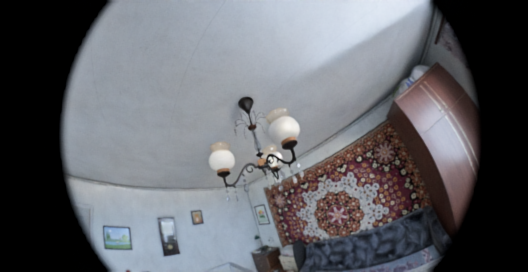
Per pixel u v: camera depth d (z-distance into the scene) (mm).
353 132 1668
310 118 1186
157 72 377
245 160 1615
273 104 856
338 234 1422
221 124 859
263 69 591
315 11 361
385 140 1289
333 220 1560
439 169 439
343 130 1773
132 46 223
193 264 1211
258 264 1827
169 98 517
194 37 339
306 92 843
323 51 568
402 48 566
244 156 1488
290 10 350
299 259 1346
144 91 407
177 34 296
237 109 787
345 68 714
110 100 307
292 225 2035
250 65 549
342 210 1511
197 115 702
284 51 528
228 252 1795
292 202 2167
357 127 1632
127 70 278
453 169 316
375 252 806
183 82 485
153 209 1355
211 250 1618
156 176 1230
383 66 752
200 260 1346
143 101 444
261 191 2808
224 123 861
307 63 624
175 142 832
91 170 514
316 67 663
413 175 906
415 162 904
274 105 868
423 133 624
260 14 346
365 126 1543
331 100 1019
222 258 1628
